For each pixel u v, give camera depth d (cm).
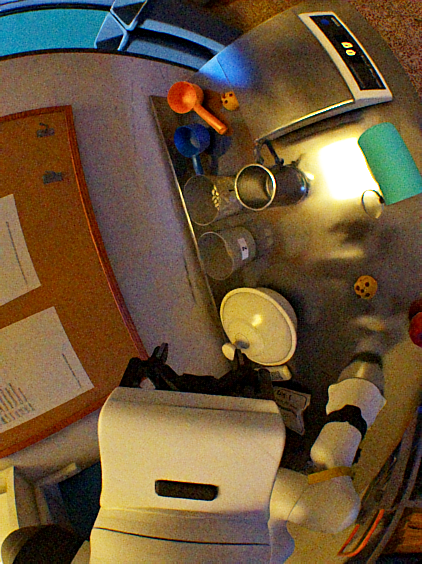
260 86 28.0
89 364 40.7
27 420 29.0
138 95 48.3
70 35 53.6
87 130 40.1
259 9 57.0
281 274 51.1
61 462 32.4
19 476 22.4
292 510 20.1
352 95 18.6
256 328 45.1
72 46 64.9
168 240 56.5
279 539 16.2
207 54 86.0
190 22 50.6
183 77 59.3
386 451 36.2
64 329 37.7
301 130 33.0
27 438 27.7
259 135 33.5
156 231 54.1
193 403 6.1
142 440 5.1
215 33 61.6
